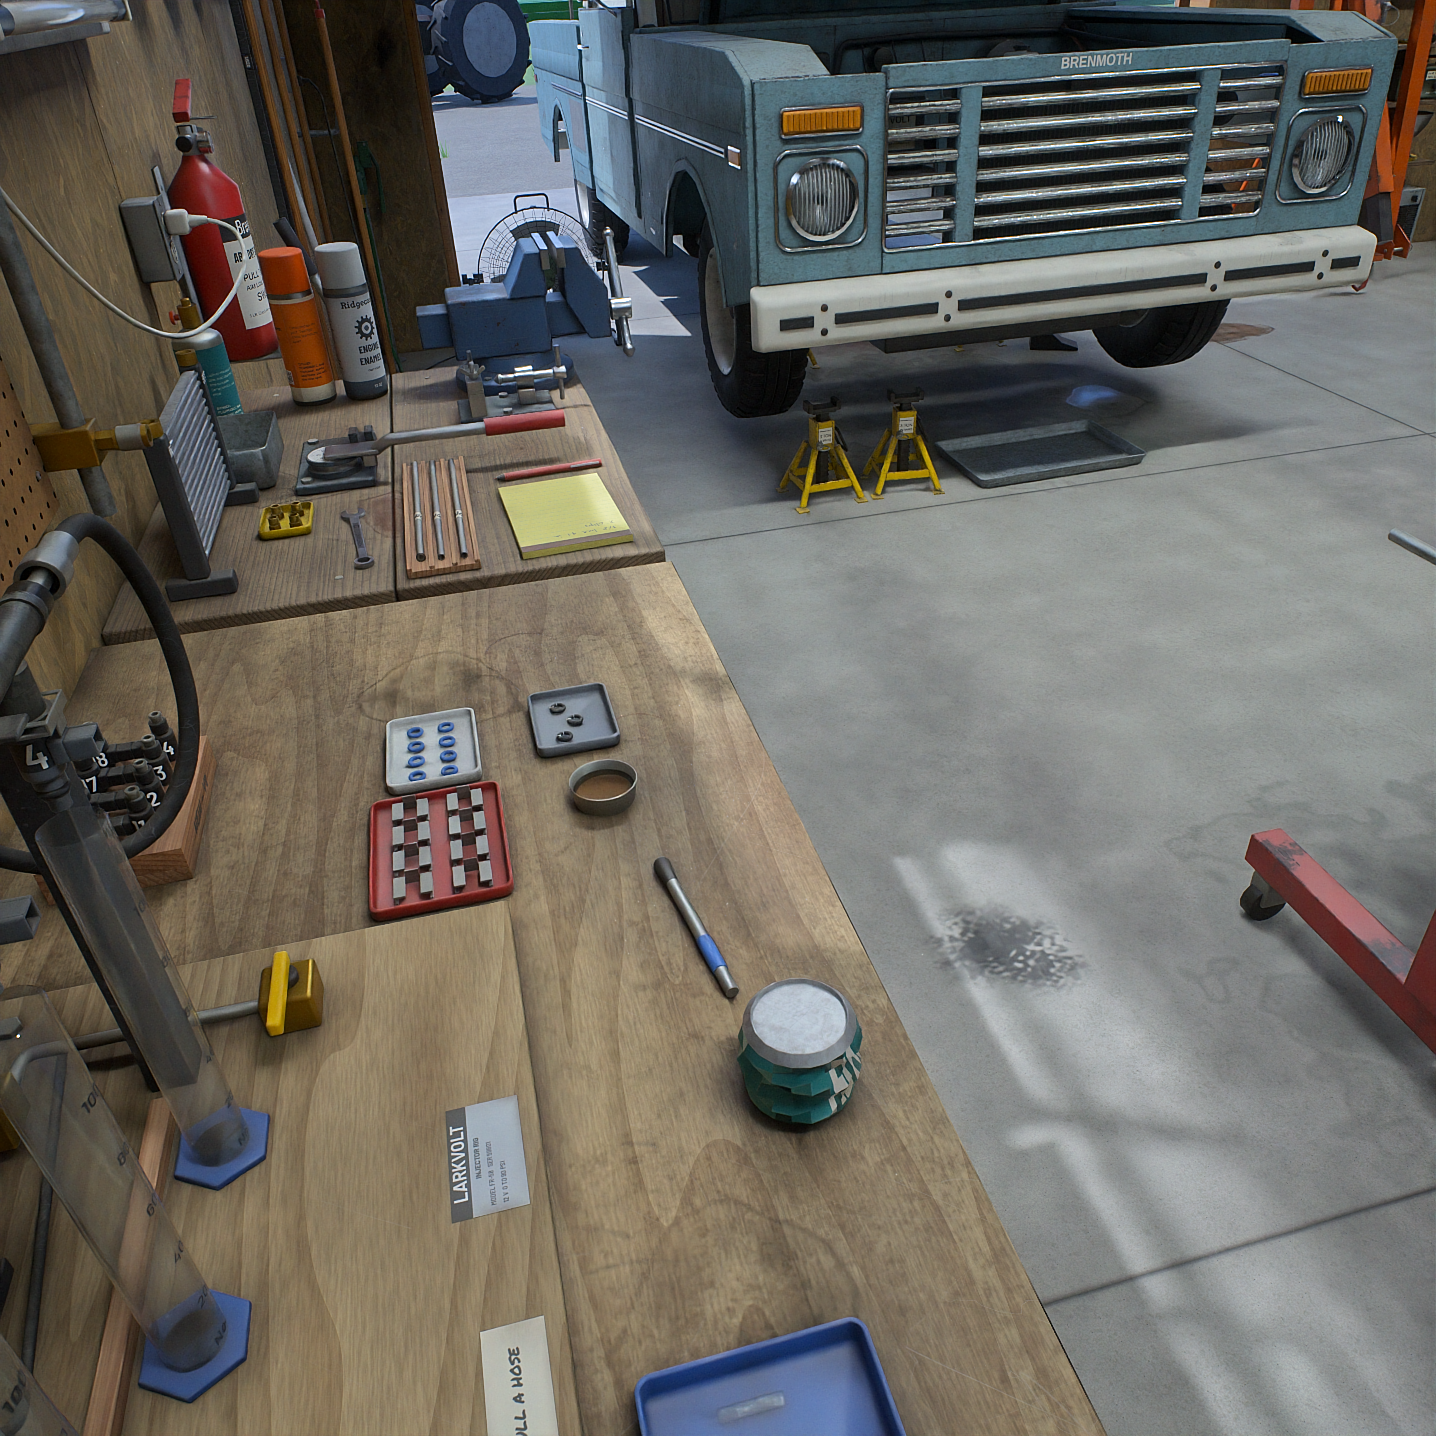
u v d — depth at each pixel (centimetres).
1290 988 185.2
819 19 418.6
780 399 381.7
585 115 549.3
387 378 185.1
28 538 96.3
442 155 1082.0
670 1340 53.6
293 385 172.7
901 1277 55.7
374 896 79.7
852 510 352.2
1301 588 298.2
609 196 522.8
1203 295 336.9
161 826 66.1
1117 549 321.9
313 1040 67.5
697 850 83.2
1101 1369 136.8
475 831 85.8
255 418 156.3
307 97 459.1
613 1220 58.9
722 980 71.5
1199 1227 151.4
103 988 59.9
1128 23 435.9
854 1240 57.4
